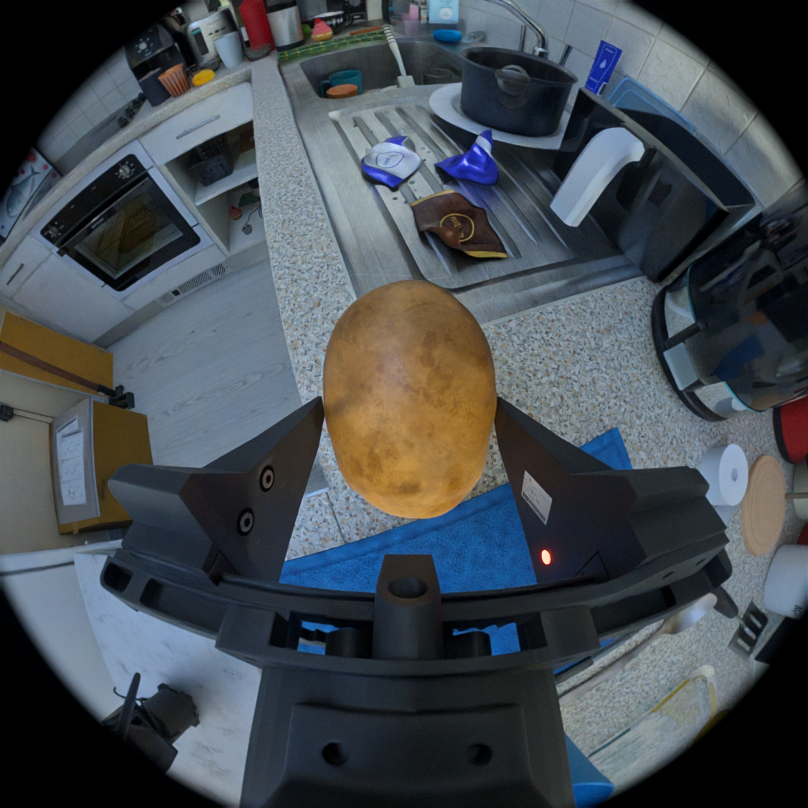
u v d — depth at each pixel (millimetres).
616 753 126
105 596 220
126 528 1003
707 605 154
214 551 56
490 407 112
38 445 669
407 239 265
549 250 263
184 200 801
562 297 243
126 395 1114
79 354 976
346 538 199
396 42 453
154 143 531
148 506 51
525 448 97
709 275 156
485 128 292
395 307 103
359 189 277
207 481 57
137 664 198
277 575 86
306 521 202
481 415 108
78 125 464
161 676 198
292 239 264
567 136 241
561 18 251
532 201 280
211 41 412
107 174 511
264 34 428
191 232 933
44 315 741
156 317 1274
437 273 255
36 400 702
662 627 165
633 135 159
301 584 186
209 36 392
